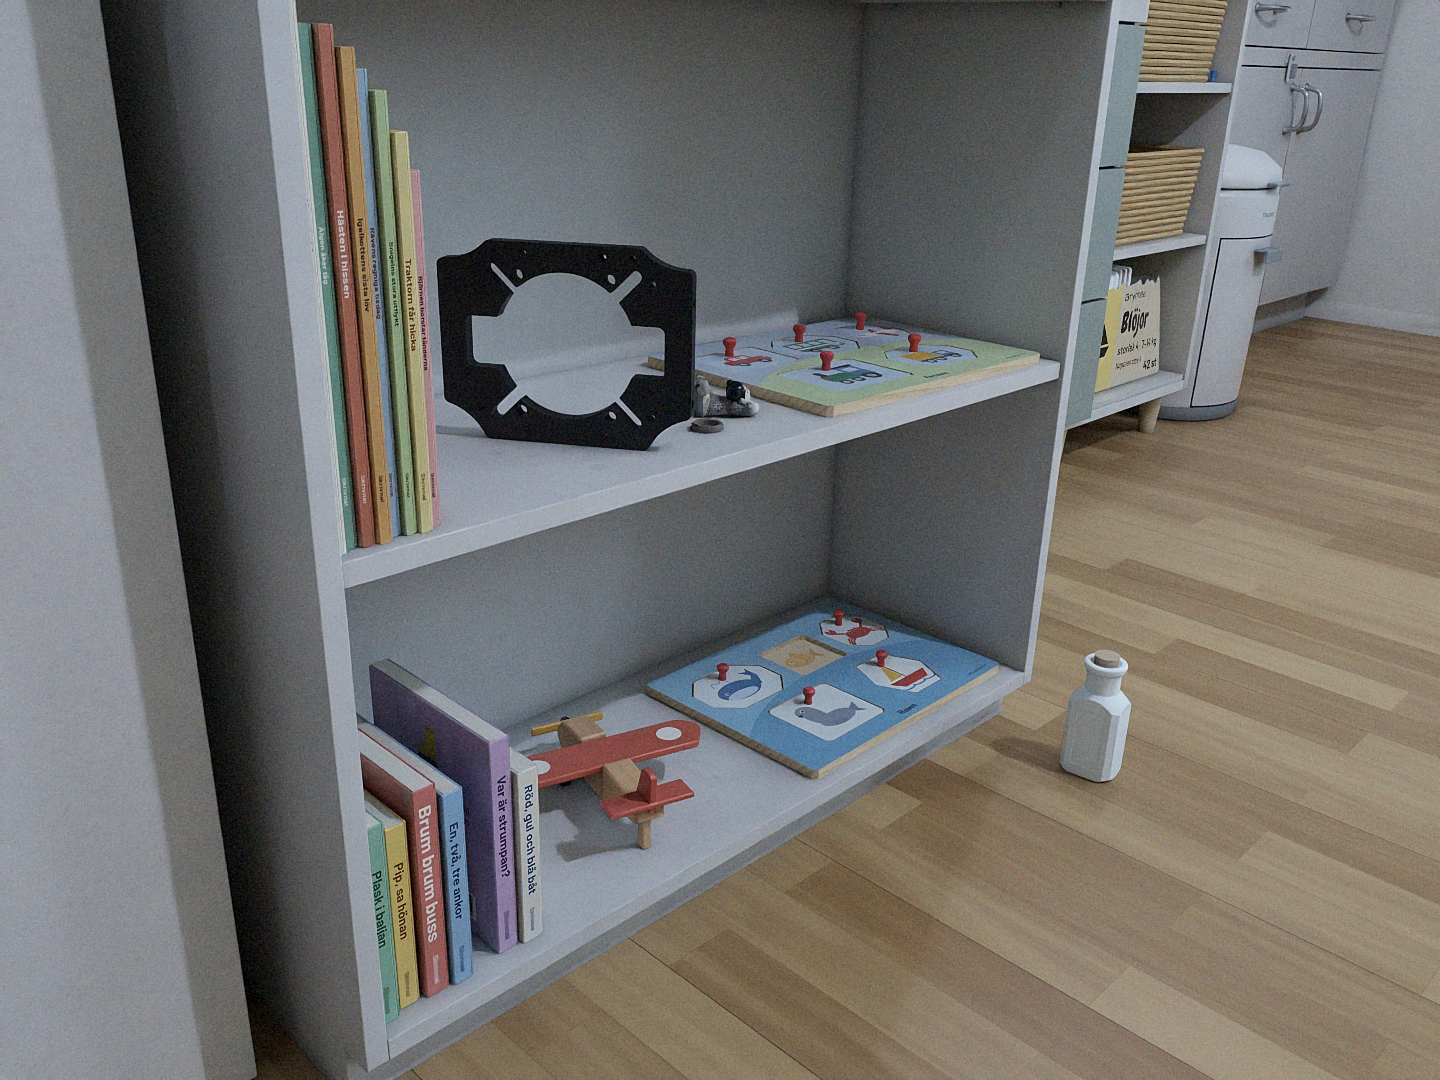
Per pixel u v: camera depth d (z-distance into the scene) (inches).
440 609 41.72
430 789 30.44
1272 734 51.71
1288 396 105.26
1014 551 49.55
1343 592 66.01
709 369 41.77
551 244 32.64
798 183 48.41
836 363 43.19
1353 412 100.92
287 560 26.60
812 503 54.81
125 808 27.93
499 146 38.33
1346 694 55.21
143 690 27.45
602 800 37.73
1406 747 51.02
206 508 29.10
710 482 49.62
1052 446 47.14
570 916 35.63
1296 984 37.61
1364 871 43.03
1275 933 39.81
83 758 26.91
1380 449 91.24
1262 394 105.65
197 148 24.78
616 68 40.67
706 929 39.21
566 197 40.68
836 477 55.31
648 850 38.67
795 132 47.50
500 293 33.38
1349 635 61.00
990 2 44.46
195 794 29.09
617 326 43.82
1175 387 90.95
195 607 31.23
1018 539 49.28
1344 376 112.74
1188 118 86.83
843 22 47.69
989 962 38.14
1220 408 97.20
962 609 52.13
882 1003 36.36
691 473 33.33
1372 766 49.55
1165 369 92.56
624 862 38.06
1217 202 87.34
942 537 51.94
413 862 30.94
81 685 26.43
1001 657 51.31
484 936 34.41
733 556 51.94
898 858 42.97
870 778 46.54
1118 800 46.74
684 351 33.04
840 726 45.45
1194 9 78.77
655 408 33.77
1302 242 125.66
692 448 34.65
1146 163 79.85
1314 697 54.86
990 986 37.16
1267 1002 36.85
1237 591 65.73
